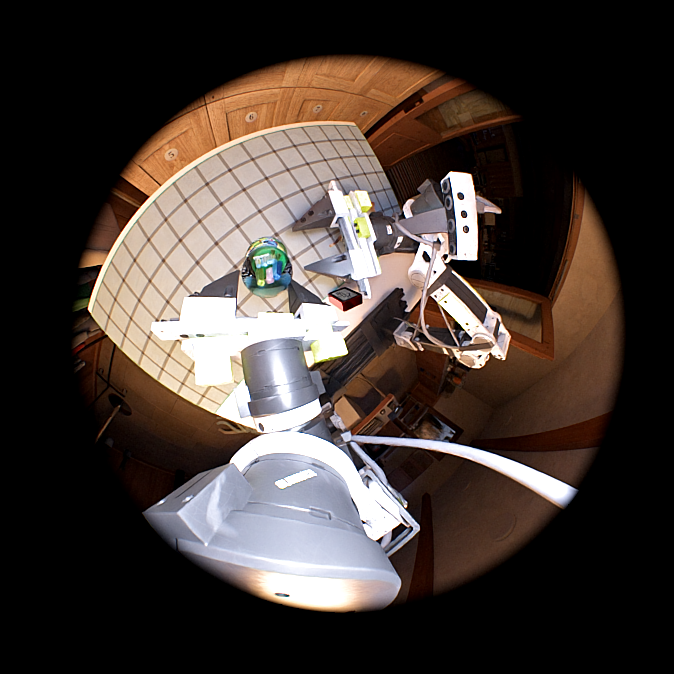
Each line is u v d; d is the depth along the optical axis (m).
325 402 0.447
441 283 0.190
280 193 0.226
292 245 0.311
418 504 1.617
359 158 0.258
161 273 0.127
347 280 0.184
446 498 1.108
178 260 0.150
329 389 0.515
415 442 0.068
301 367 0.095
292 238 0.303
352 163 0.261
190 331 0.051
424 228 0.121
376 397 2.850
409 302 0.698
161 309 0.152
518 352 1.175
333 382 0.513
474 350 0.213
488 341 0.165
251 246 0.126
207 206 0.140
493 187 2.145
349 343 0.505
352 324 0.532
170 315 0.174
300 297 0.137
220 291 0.079
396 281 0.583
